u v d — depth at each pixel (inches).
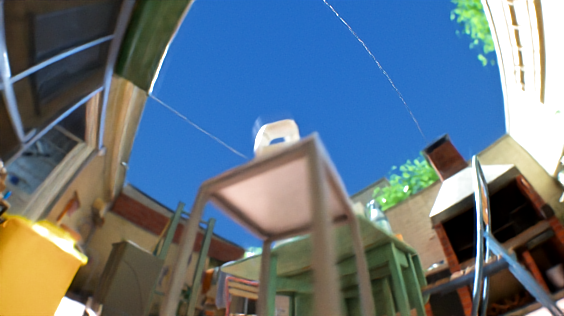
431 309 64.50
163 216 228.04
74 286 110.49
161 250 91.29
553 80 34.79
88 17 33.63
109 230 164.68
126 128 117.26
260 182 22.40
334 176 20.05
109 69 60.07
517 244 48.70
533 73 41.60
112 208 183.60
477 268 16.52
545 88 40.60
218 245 261.83
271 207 25.75
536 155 65.13
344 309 43.10
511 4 33.19
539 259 48.31
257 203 25.25
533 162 68.13
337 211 26.06
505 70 60.39
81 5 29.91
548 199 54.87
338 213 26.40
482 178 26.74
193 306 84.86
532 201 50.09
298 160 19.92
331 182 20.45
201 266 102.22
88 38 39.03
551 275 33.05
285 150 18.94
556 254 37.76
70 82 42.26
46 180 59.88
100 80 59.31
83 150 82.31
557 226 37.08
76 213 96.94
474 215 86.95
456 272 65.18
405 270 39.67
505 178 64.42
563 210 46.18
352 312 43.16
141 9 51.21
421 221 117.28
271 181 22.21
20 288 10.28
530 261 41.56
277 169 20.89
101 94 68.96
